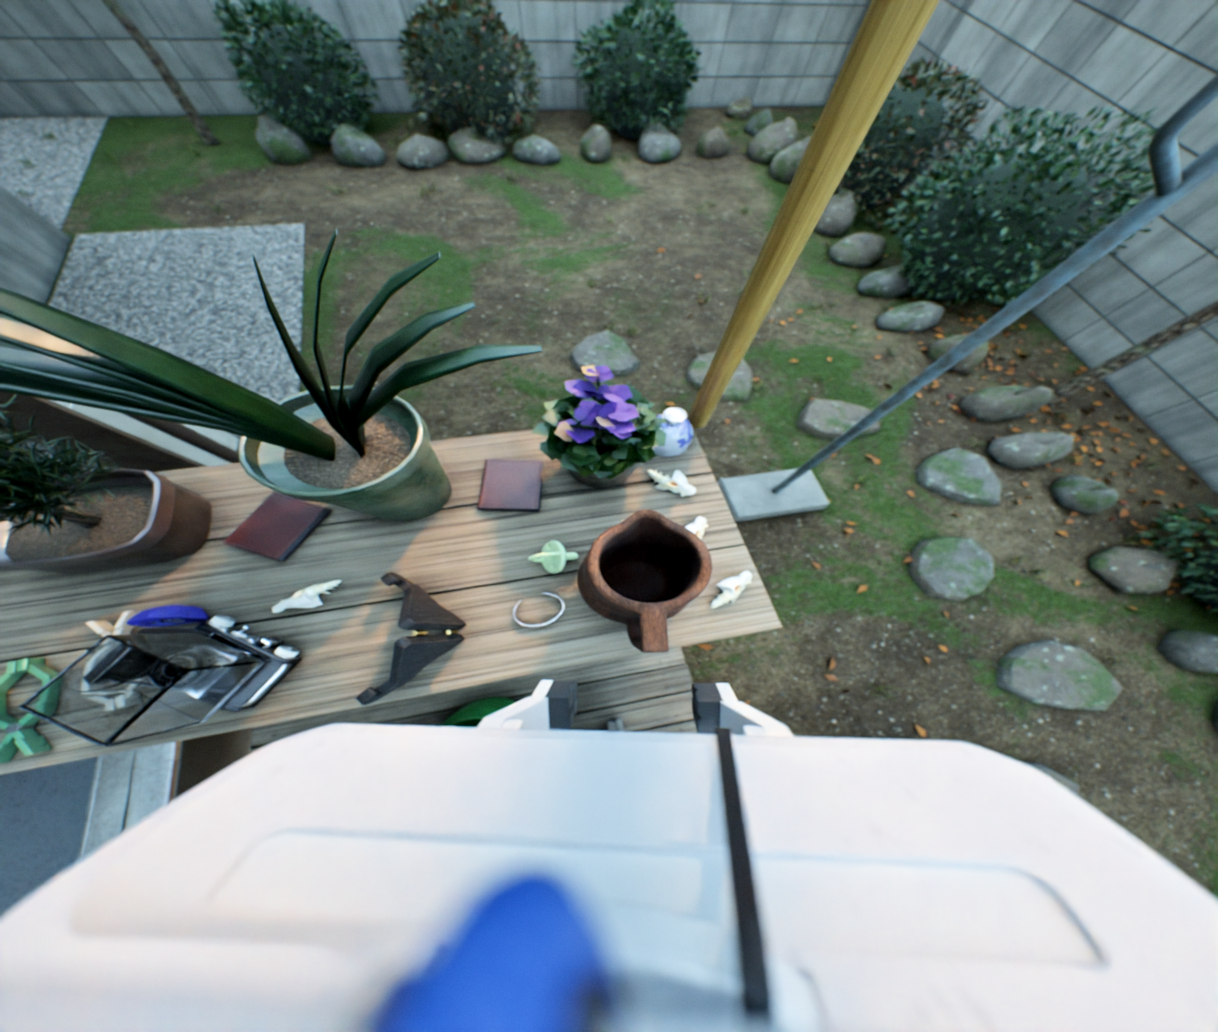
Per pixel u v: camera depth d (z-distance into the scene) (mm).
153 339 2020
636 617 372
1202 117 1752
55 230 2230
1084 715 1507
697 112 3356
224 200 2524
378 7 2587
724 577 496
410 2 2589
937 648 1583
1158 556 1684
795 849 70
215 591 457
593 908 51
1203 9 1685
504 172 2825
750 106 3279
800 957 53
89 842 891
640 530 368
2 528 422
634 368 2100
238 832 76
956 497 1860
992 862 67
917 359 2259
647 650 299
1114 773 1430
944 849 70
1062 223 1987
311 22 2498
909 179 2648
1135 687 1560
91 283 2159
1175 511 1919
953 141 2542
